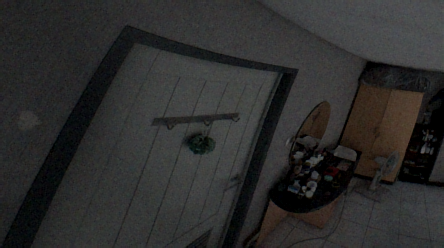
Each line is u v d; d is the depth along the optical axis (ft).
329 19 2.179
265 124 2.291
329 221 1.615
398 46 3.005
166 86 1.049
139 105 0.712
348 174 2.952
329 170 2.868
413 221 1.795
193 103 1.295
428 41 2.277
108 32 0.543
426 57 3.781
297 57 3.160
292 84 2.968
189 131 1.087
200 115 1.323
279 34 2.654
